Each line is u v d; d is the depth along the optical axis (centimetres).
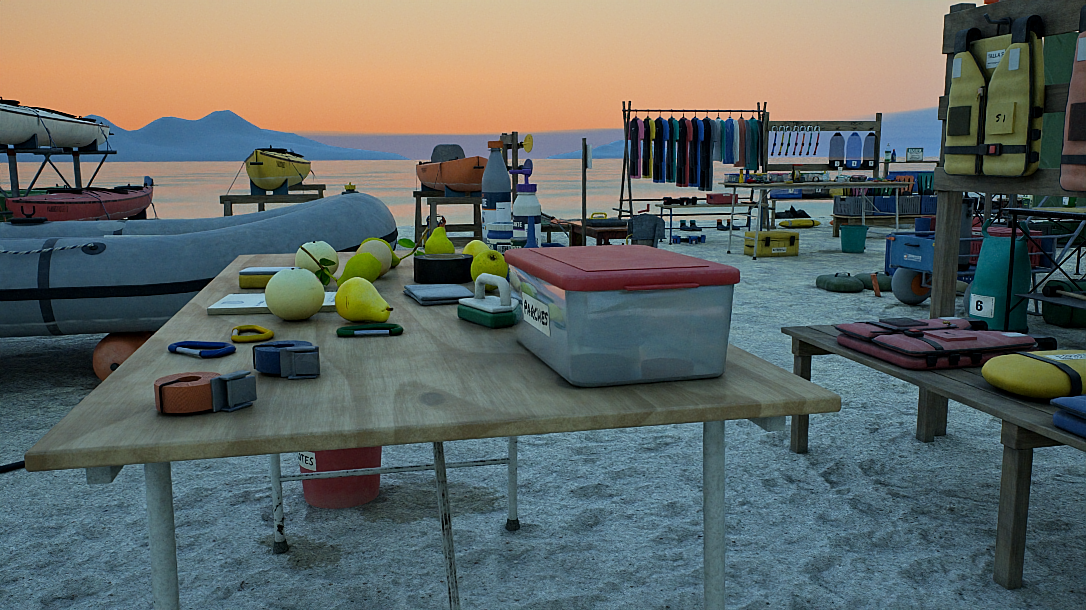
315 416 83.8
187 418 83.4
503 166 223.2
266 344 102.3
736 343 485.3
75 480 283.2
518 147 1010.8
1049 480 277.9
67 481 282.3
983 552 227.7
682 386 93.9
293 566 222.3
